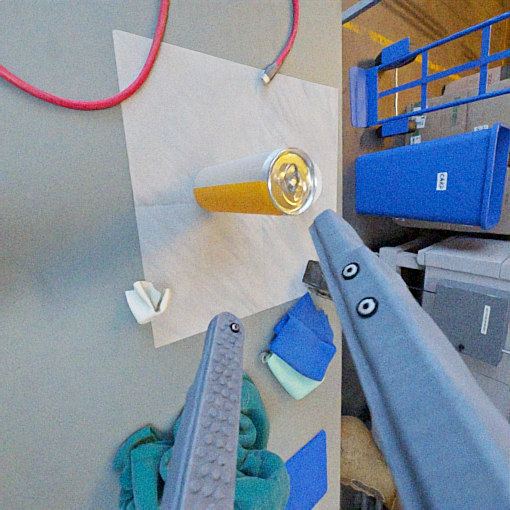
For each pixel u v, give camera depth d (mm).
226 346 115
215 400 94
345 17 1431
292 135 405
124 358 308
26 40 218
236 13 324
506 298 1172
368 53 1700
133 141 279
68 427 283
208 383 97
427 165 1417
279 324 440
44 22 223
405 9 1873
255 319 419
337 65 442
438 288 1395
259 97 361
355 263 66
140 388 325
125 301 299
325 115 441
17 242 236
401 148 1528
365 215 1954
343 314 60
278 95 379
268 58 361
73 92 243
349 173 1768
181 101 301
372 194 1726
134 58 267
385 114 1915
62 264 259
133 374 317
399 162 1540
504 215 1552
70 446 287
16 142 225
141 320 284
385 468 1693
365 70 1698
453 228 1792
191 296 346
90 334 283
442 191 1380
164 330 331
